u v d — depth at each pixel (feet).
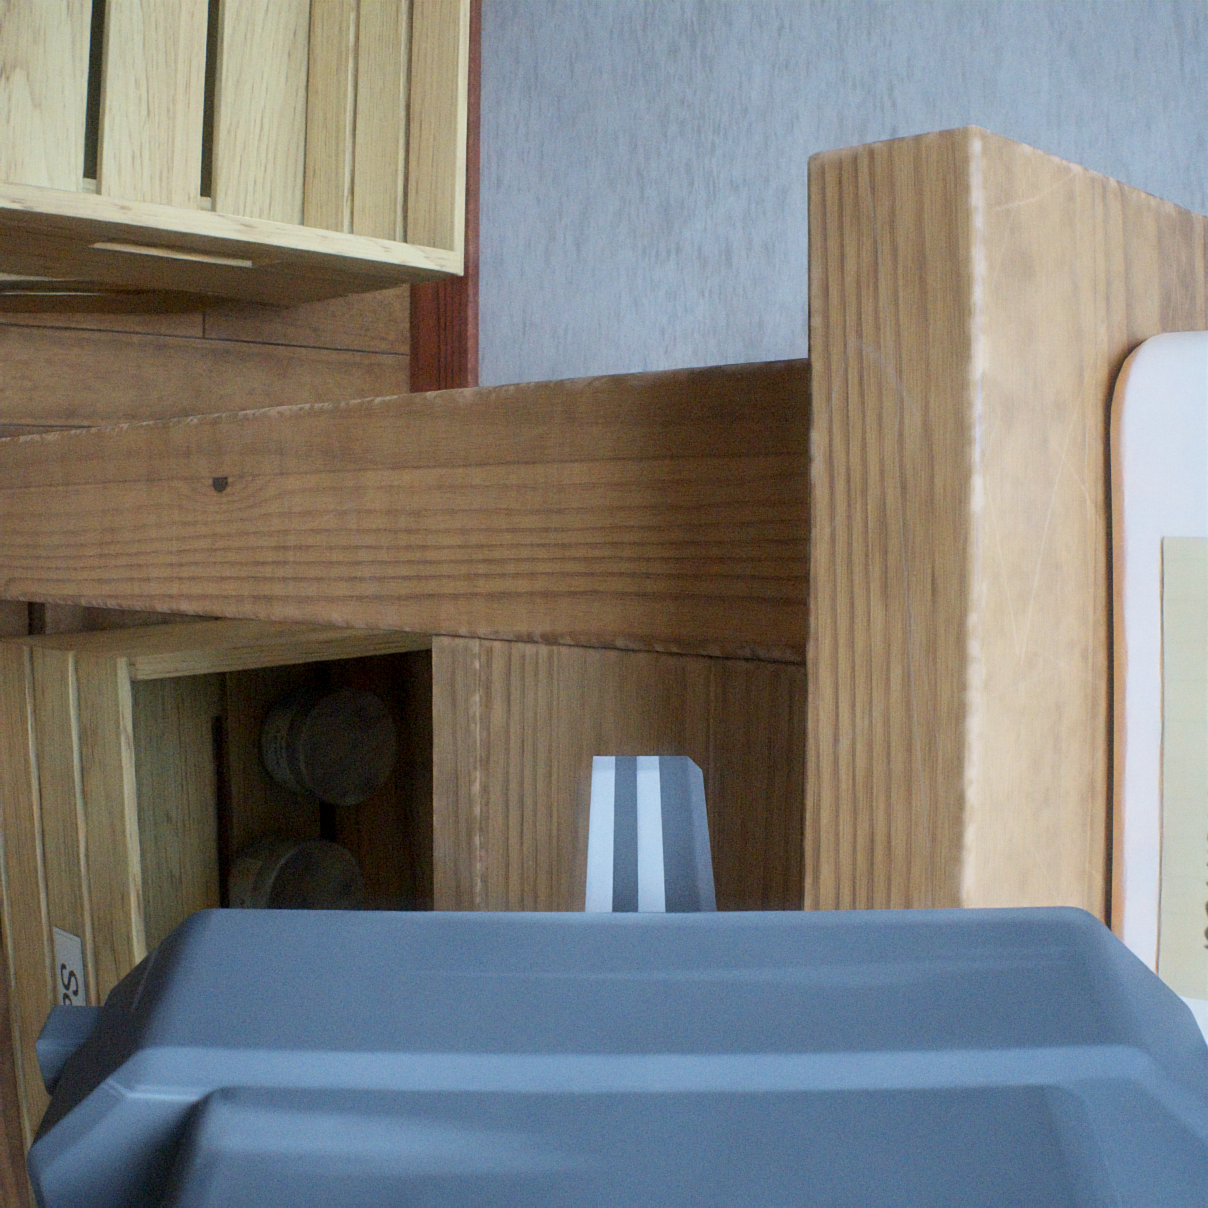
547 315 3.841
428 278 2.890
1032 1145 0.426
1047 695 0.846
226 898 3.278
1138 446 0.856
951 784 0.806
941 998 0.474
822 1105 0.445
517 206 3.902
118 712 2.461
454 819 1.295
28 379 3.425
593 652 1.173
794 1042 0.458
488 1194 0.417
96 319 3.534
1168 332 0.938
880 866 0.839
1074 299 0.852
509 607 1.213
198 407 3.737
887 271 0.820
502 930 0.512
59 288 3.103
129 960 2.507
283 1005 0.478
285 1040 0.463
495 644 1.250
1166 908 0.870
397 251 2.736
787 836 1.050
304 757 3.110
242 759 3.210
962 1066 0.450
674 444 1.086
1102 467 0.881
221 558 1.502
